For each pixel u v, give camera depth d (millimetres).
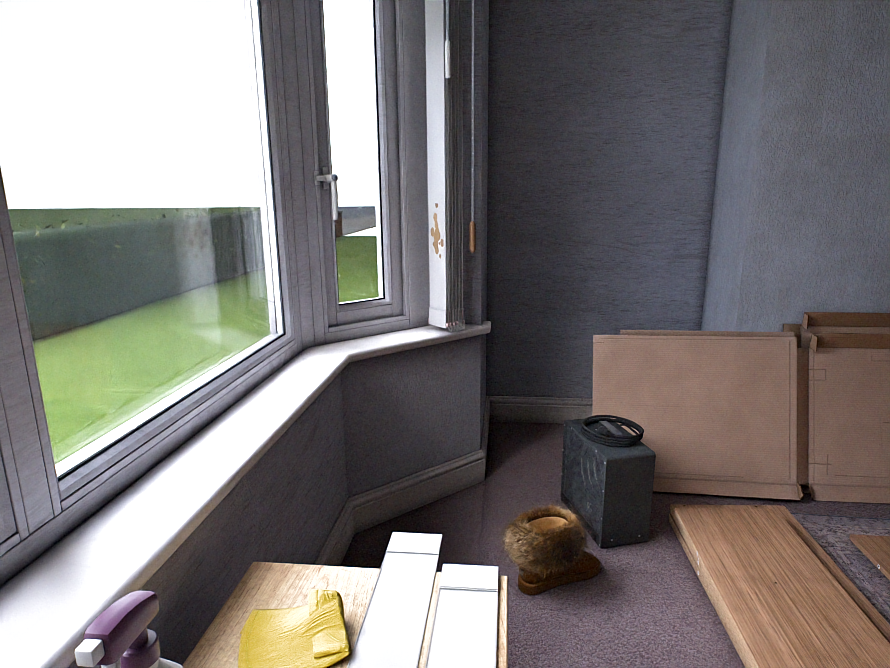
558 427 2707
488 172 2534
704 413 2124
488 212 2574
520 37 2395
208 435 1158
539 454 2434
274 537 1273
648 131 2430
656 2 2315
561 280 2612
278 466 1289
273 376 1524
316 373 1545
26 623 656
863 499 2039
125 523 853
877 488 2054
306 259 1750
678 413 2141
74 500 845
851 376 2078
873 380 2070
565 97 2431
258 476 1185
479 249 2024
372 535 1874
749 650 1263
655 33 2341
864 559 1717
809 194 2070
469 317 2085
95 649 456
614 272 2580
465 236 2018
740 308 2187
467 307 2077
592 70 2397
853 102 1988
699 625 1475
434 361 1984
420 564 971
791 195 2077
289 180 1653
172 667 547
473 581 917
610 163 2475
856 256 2103
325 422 1620
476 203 1988
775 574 1498
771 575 1495
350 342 1858
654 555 1758
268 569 963
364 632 823
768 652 1252
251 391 1419
